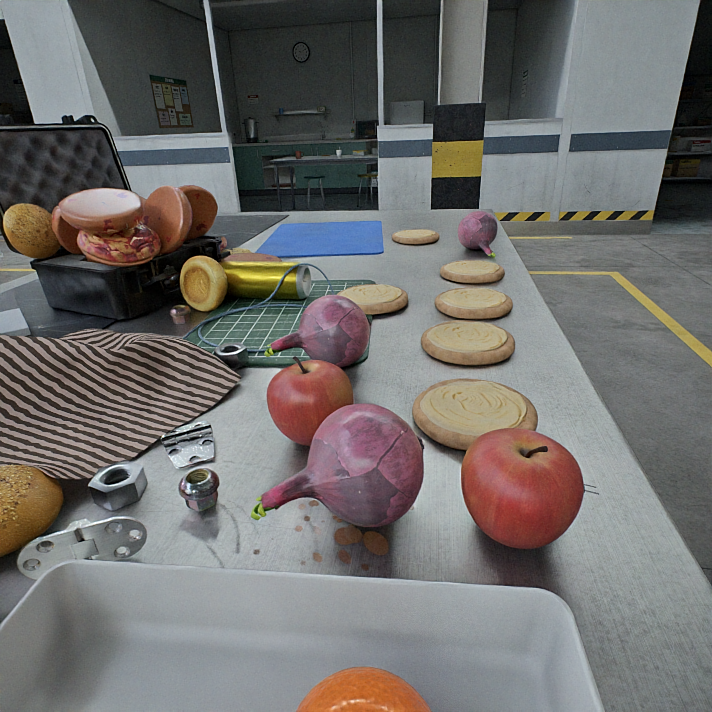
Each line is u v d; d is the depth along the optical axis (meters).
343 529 0.298
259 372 0.496
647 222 4.850
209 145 5.211
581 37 4.301
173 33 6.750
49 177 0.725
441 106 2.814
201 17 7.390
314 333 0.455
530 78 6.370
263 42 8.404
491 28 7.805
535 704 0.202
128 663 0.225
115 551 0.280
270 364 0.507
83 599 0.238
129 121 5.861
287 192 8.934
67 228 0.667
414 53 8.119
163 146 5.293
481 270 0.746
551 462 0.257
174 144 5.265
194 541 0.294
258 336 0.574
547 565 0.268
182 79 7.013
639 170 4.670
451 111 2.817
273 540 0.292
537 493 0.245
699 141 7.755
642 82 4.369
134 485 0.322
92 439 0.395
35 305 0.719
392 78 8.327
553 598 0.206
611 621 0.237
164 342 0.473
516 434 0.276
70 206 0.601
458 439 0.361
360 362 0.505
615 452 0.356
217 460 0.366
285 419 0.348
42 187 0.717
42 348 0.444
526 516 0.246
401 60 8.192
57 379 0.448
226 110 8.490
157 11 6.357
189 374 0.469
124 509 0.322
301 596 0.223
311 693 0.172
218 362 0.479
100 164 0.793
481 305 0.607
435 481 0.335
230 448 0.379
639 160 4.634
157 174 5.437
